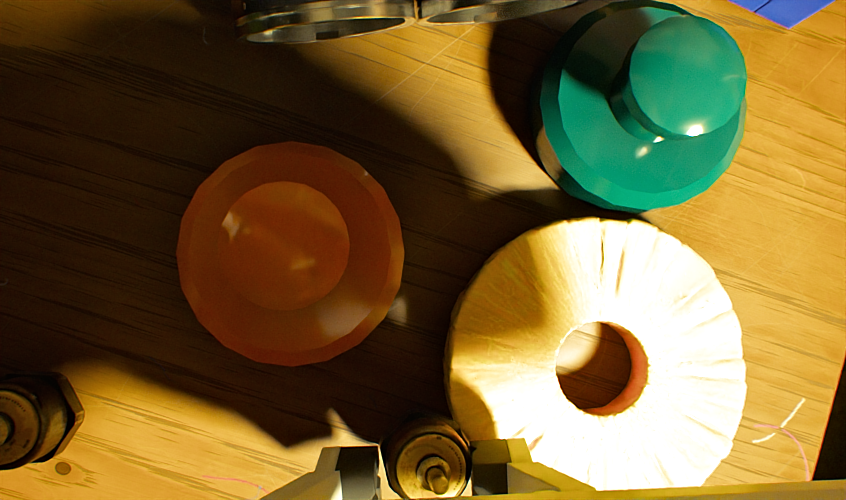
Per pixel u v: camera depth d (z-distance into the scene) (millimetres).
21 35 205
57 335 202
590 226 205
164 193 207
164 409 204
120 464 202
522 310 201
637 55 176
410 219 213
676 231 220
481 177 215
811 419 221
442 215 214
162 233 206
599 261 204
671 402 204
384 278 191
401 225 212
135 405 203
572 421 201
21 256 202
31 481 200
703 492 137
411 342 211
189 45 209
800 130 225
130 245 205
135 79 207
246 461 205
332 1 164
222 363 206
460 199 214
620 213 214
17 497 199
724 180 222
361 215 191
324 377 208
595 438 202
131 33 208
